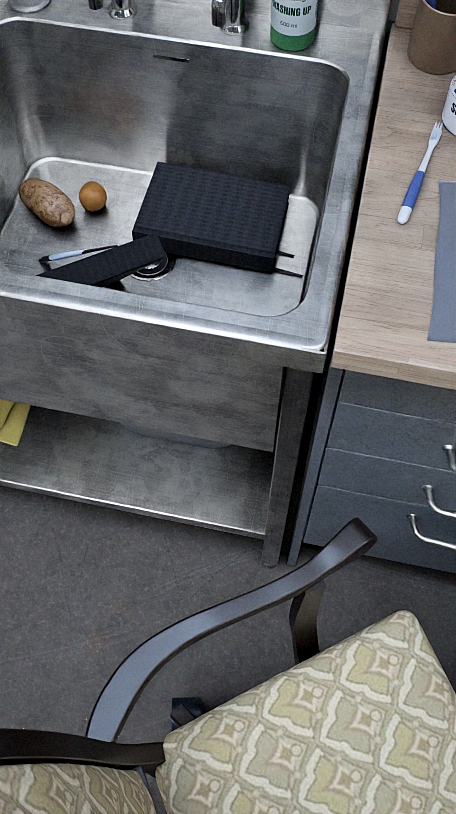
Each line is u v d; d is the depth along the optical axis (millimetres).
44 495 1878
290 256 1425
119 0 1274
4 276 1051
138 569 1796
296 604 1171
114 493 1665
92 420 1745
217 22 1153
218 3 1131
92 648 1714
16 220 1465
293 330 1013
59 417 1748
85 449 1712
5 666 1695
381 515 1471
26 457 1703
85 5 1314
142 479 1680
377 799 1113
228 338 1014
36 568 1796
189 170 1460
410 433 1200
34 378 1226
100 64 1343
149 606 1757
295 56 1258
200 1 1305
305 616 1192
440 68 1211
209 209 1416
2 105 1378
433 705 1186
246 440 1254
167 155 1479
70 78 1380
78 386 1219
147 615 1748
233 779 1131
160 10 1309
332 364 1015
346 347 989
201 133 1420
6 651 1710
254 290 1393
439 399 1106
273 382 1092
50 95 1419
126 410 1252
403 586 1780
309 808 1108
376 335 998
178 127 1420
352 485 1390
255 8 1296
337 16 1277
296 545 1689
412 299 1024
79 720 1645
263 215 1414
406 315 1012
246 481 1679
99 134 1470
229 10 1250
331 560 1132
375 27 1280
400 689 1191
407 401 1127
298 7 1193
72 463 1697
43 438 1724
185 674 1689
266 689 1212
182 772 1148
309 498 1473
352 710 1174
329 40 1275
